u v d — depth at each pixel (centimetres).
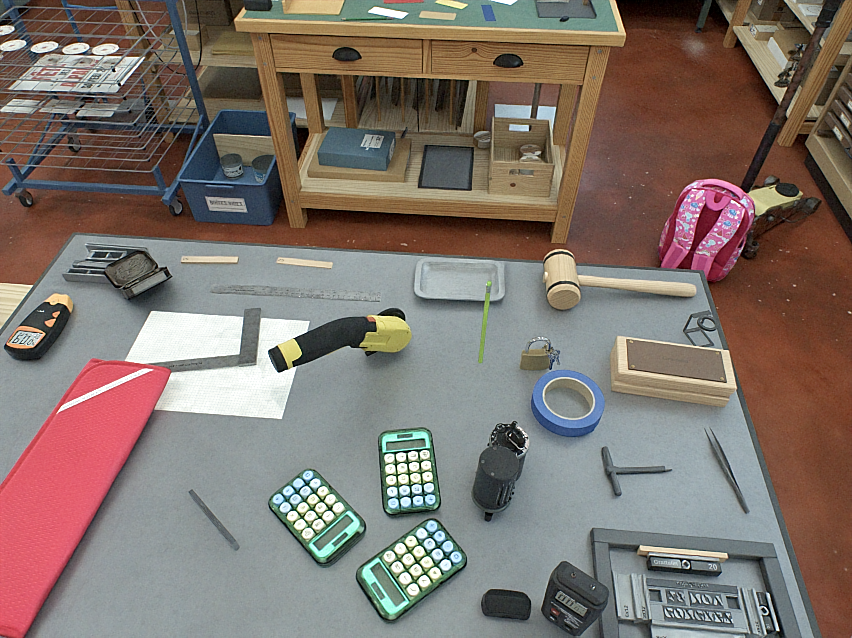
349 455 91.1
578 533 83.0
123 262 116.7
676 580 76.6
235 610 76.3
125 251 119.4
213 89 324.7
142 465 90.0
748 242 250.3
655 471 88.9
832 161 274.5
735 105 342.9
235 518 84.5
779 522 84.3
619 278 117.2
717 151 310.9
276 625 75.1
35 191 287.6
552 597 70.3
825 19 192.1
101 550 81.4
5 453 91.4
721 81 362.4
